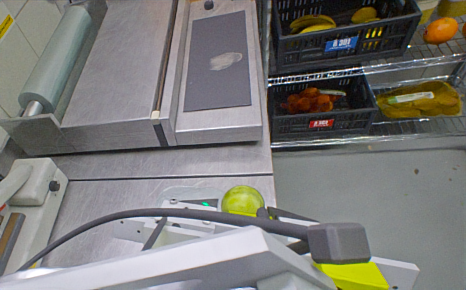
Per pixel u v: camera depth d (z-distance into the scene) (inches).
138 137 25.71
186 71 28.44
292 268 2.59
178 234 7.94
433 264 45.02
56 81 29.02
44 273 2.70
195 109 25.01
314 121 52.53
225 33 29.82
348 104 57.31
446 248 45.69
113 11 36.15
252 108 23.45
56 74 29.29
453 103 48.98
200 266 2.23
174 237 8.01
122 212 6.58
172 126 24.12
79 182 27.45
